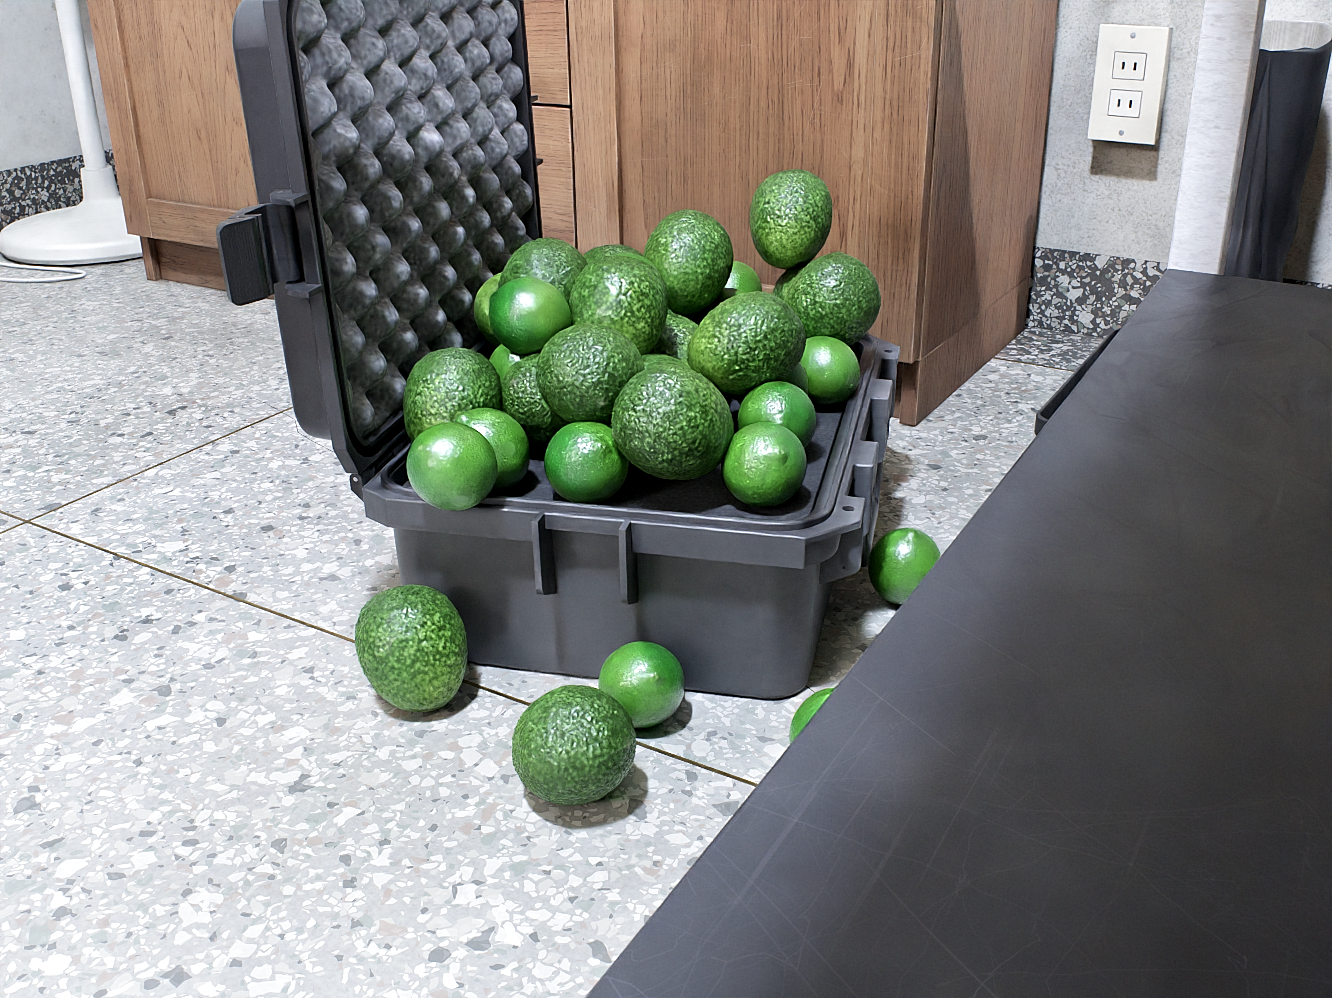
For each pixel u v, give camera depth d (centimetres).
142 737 81.6
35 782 77.3
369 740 81.1
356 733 81.8
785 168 123.5
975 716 42.9
